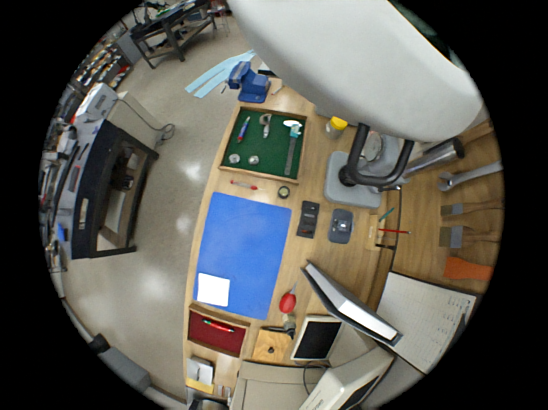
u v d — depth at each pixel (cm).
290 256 50.1
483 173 11.3
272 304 47.3
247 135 56.3
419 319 18.8
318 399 14.8
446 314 12.9
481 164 12.7
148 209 142.2
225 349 42.6
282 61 5.5
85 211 65.6
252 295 47.5
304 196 53.4
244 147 55.5
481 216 12.4
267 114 56.9
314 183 54.1
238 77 48.1
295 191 53.7
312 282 37.9
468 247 14.5
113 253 97.1
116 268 128.9
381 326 20.0
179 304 125.8
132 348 105.5
